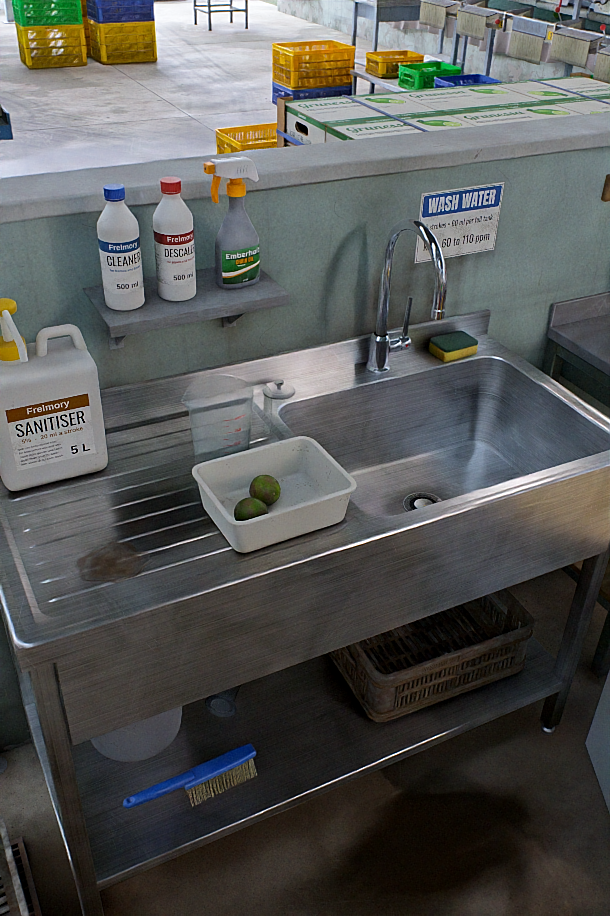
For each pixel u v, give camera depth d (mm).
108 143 6465
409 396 1907
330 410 1824
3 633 1872
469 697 1982
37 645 1206
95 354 1625
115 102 7550
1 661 1911
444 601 1608
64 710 1922
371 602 1509
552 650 2378
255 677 1471
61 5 8431
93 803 1735
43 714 1312
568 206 1969
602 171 1961
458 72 6706
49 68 8675
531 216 1935
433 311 1624
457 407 1991
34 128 6762
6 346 1387
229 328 1729
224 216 1598
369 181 1699
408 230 1652
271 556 1369
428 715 1937
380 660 2050
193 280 1502
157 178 1526
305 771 1809
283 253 1695
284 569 1354
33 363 1413
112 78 8363
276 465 1523
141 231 1540
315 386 1818
